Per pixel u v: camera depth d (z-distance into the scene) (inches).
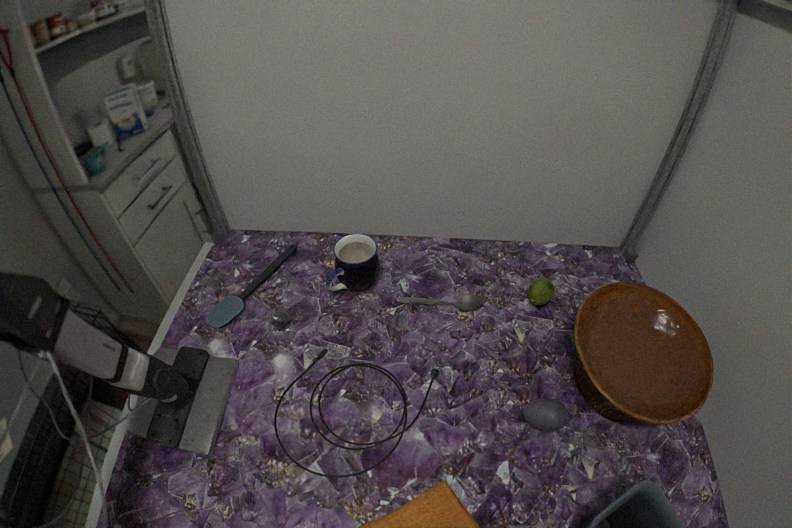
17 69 23.37
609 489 17.92
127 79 56.31
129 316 61.35
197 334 25.59
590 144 26.68
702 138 22.38
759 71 15.15
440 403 22.87
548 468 19.38
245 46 21.76
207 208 31.37
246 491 17.61
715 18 17.17
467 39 21.58
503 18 20.31
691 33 18.63
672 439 19.84
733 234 19.49
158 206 52.13
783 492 10.95
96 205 39.47
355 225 34.08
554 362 25.14
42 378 26.30
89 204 39.34
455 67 23.11
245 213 33.29
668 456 18.96
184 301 27.86
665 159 26.38
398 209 32.55
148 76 60.11
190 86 23.66
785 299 14.41
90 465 37.55
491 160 28.49
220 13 19.76
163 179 52.73
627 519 14.68
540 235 34.15
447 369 24.77
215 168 29.46
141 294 54.62
